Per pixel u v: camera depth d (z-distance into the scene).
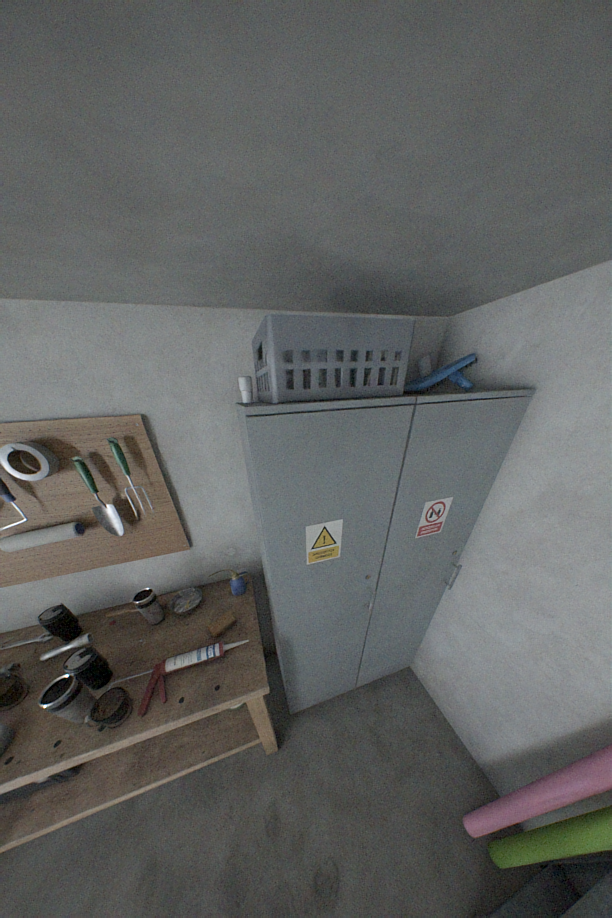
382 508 0.733
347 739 1.288
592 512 0.629
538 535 0.756
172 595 1.147
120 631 0.980
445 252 0.465
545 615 0.779
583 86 0.212
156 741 1.137
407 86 0.206
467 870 0.925
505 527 0.849
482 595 0.987
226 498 1.009
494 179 0.304
